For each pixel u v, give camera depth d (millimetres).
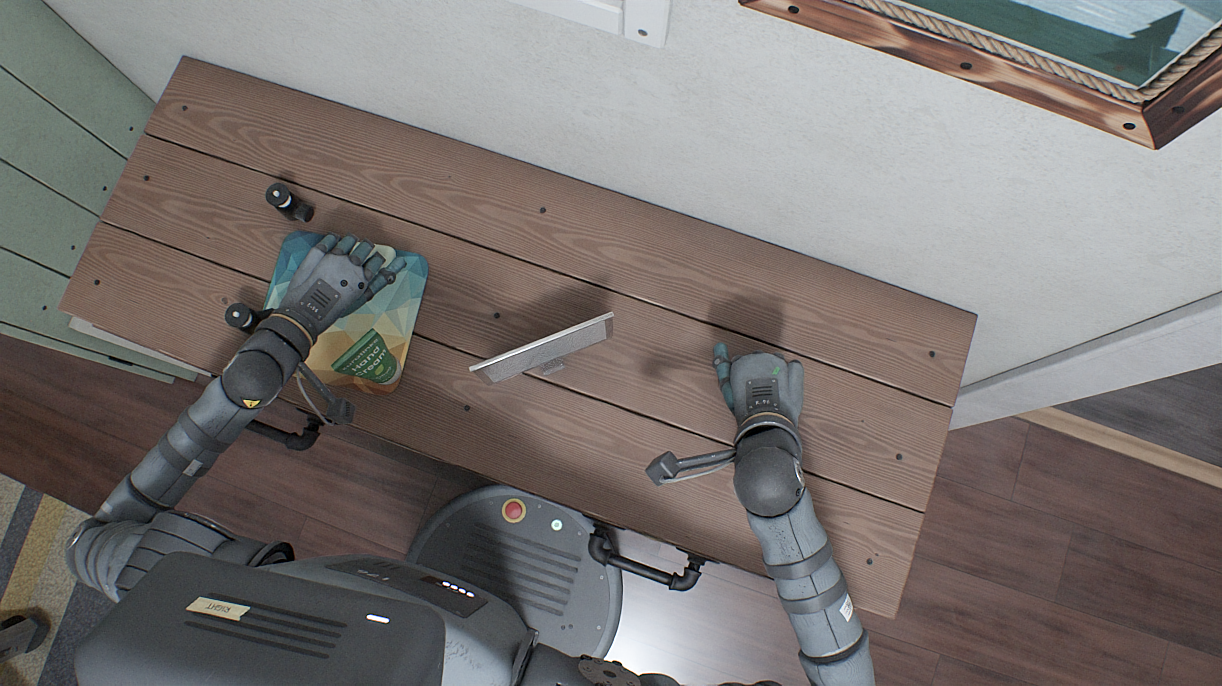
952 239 872
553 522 1581
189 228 1080
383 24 849
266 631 409
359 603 441
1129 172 635
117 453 1833
